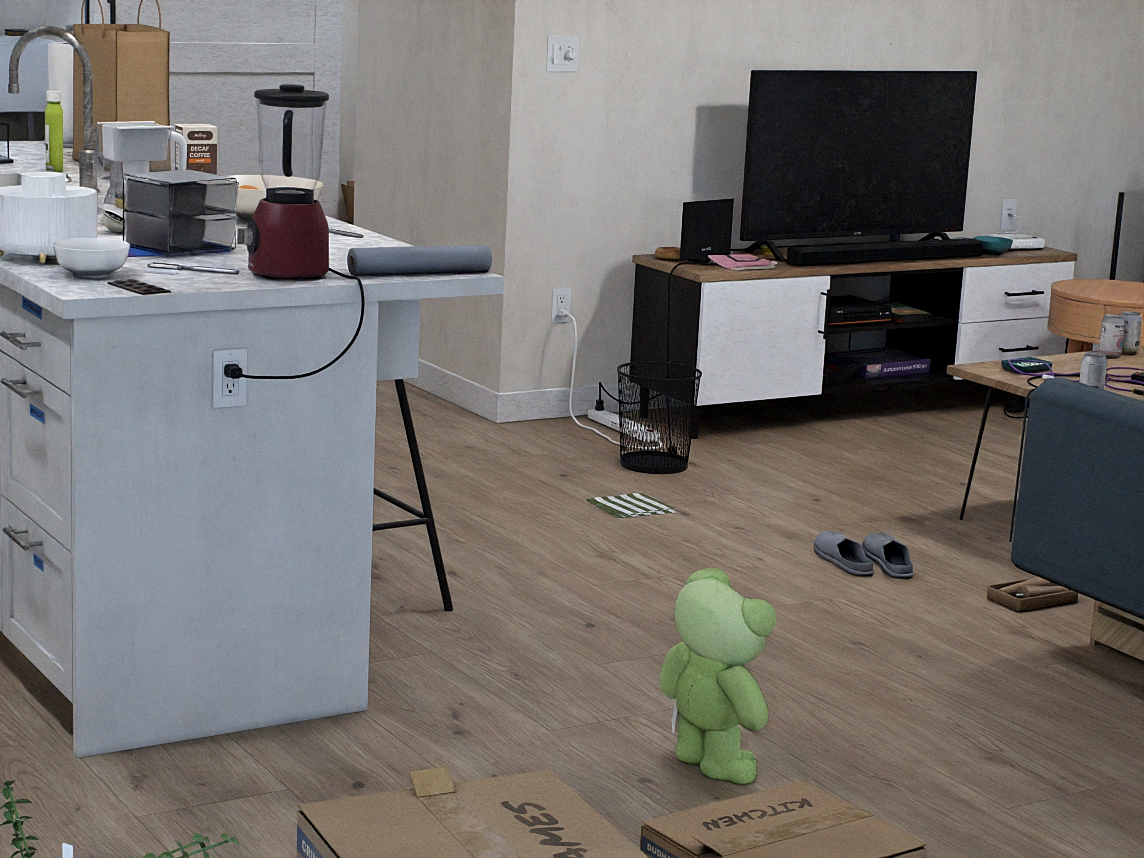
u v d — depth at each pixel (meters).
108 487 4.141
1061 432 4.928
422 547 5.719
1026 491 5.037
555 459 6.690
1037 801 4.263
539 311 7.115
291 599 4.405
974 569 5.771
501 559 5.649
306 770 4.234
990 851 4.022
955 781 4.341
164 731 4.322
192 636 4.307
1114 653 5.158
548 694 4.705
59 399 4.140
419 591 5.356
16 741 4.304
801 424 7.312
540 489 6.340
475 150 7.107
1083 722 4.699
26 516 4.385
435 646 4.970
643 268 7.147
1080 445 4.880
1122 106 8.277
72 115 6.233
